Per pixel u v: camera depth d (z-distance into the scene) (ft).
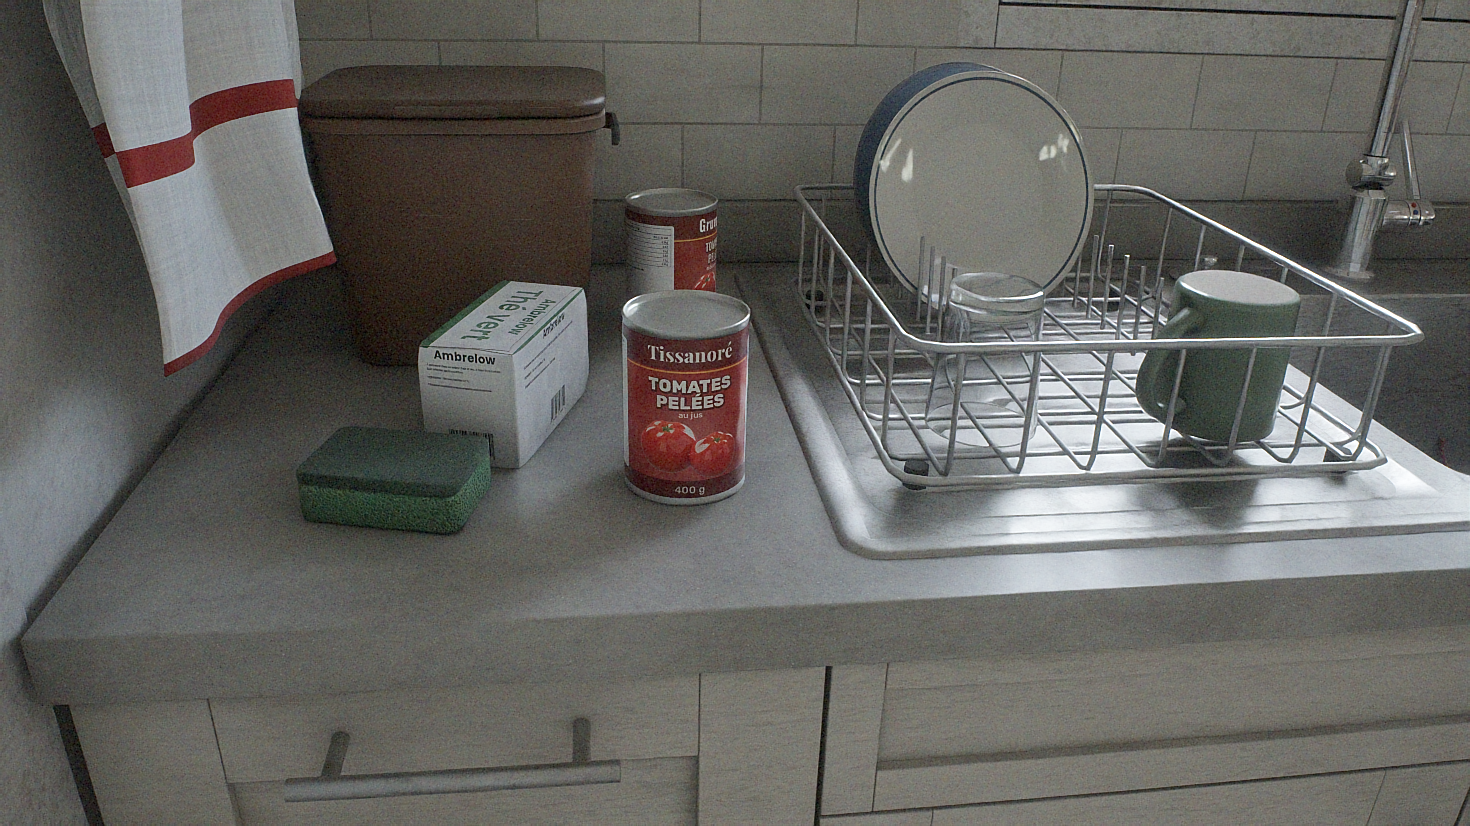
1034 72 3.557
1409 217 3.596
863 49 3.459
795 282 3.285
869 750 2.086
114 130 1.692
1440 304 3.554
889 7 3.416
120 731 1.858
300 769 1.939
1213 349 2.284
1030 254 3.090
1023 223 3.080
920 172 2.989
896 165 2.951
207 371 2.746
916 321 3.203
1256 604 1.975
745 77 3.449
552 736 1.978
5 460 1.784
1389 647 2.153
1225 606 1.967
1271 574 1.974
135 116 1.724
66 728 1.959
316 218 2.254
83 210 2.085
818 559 1.981
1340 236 3.630
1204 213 3.774
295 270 2.275
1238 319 2.241
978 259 3.065
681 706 1.986
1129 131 3.680
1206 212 3.773
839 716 2.042
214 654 1.743
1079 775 2.186
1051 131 3.034
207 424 2.413
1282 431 2.575
